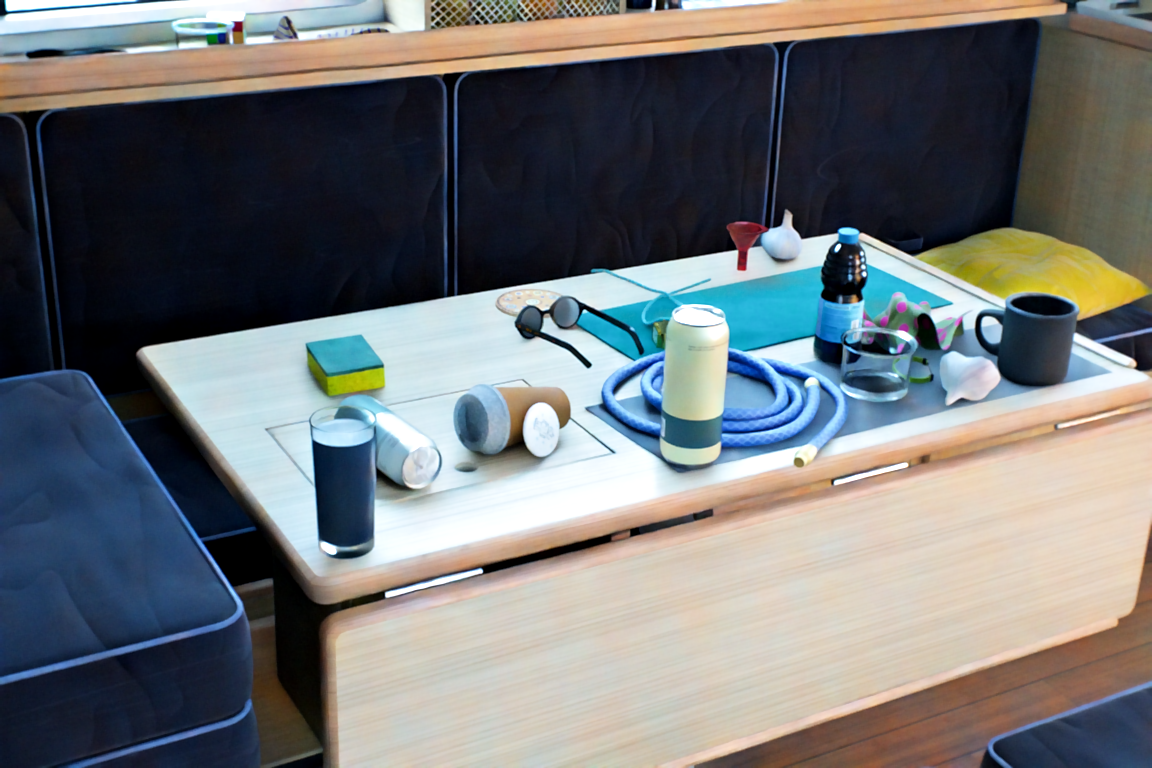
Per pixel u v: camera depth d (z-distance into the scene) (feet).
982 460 6.015
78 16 8.191
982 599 6.307
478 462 5.641
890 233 10.326
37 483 5.245
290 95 8.017
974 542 6.155
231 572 7.198
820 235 10.034
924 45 9.889
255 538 7.204
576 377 6.343
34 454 5.430
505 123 8.650
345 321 6.806
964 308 7.170
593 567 5.255
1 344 7.728
